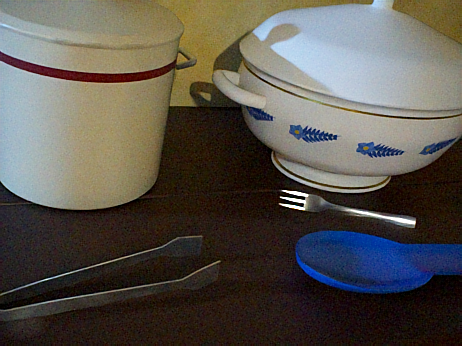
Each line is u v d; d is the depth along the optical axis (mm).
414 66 476
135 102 431
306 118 486
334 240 485
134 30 408
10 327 346
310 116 484
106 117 423
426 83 478
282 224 507
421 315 428
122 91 417
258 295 414
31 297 371
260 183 569
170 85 471
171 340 359
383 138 487
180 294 399
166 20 450
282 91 492
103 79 403
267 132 526
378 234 522
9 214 447
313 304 416
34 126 421
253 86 516
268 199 543
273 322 391
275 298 414
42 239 427
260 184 567
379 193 598
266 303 408
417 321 421
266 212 521
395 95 468
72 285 388
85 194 457
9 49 395
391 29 505
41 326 351
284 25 512
